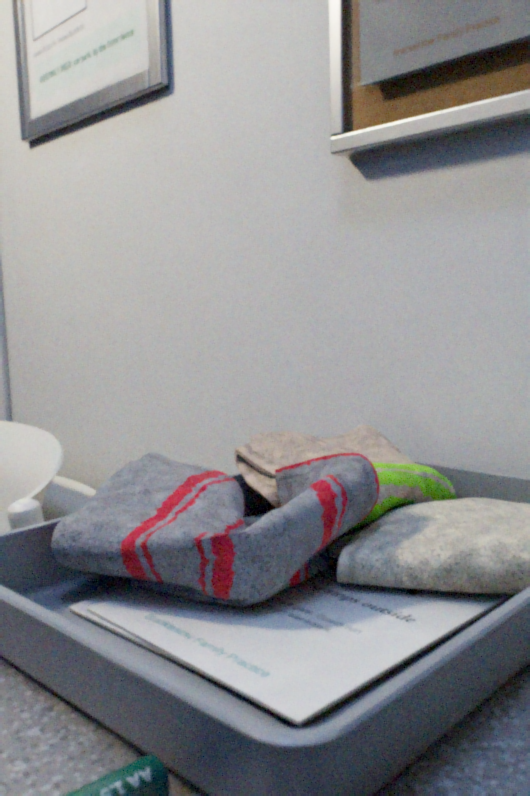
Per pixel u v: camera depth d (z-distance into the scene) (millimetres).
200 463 803
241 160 701
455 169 532
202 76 730
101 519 390
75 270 963
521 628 303
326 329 643
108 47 840
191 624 349
